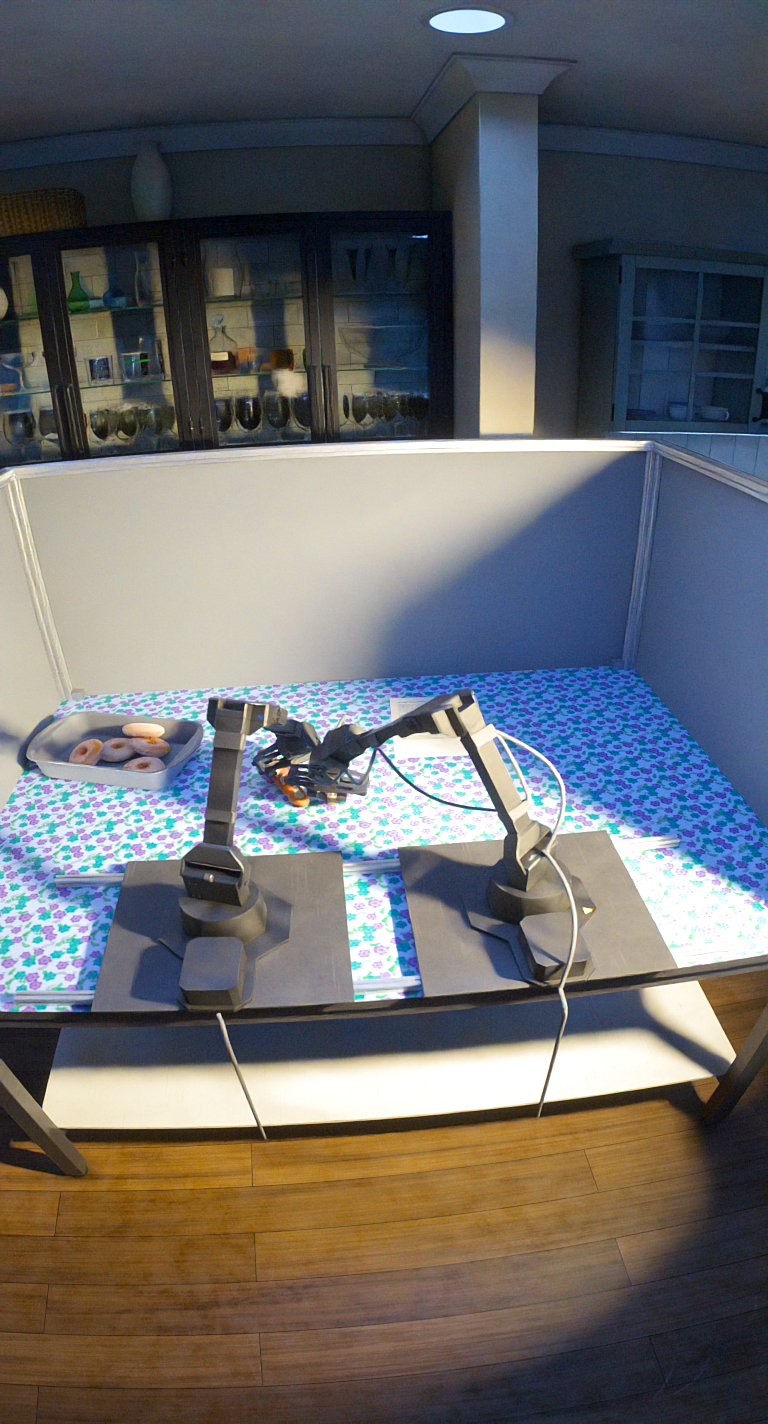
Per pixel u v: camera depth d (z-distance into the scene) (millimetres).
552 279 2335
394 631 2035
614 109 1790
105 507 1773
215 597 1934
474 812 1561
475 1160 1567
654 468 1817
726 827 1484
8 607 1703
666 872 1373
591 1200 1454
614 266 2076
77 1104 1479
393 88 1649
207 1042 1653
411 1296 1265
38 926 1264
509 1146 1598
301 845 1475
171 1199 1468
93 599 1902
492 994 1148
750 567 1465
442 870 1367
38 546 1808
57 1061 1582
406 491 1825
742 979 2027
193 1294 1258
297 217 1881
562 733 1833
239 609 1959
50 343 1988
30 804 1598
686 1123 1620
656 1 1028
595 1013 1710
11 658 1705
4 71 1257
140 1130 1634
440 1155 1583
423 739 1822
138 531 1816
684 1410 993
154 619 1951
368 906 1319
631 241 1972
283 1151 1595
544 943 1131
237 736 1166
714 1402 1000
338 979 1137
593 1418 999
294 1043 1654
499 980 1128
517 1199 1469
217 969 1093
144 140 1918
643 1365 1092
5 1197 1436
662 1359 1099
